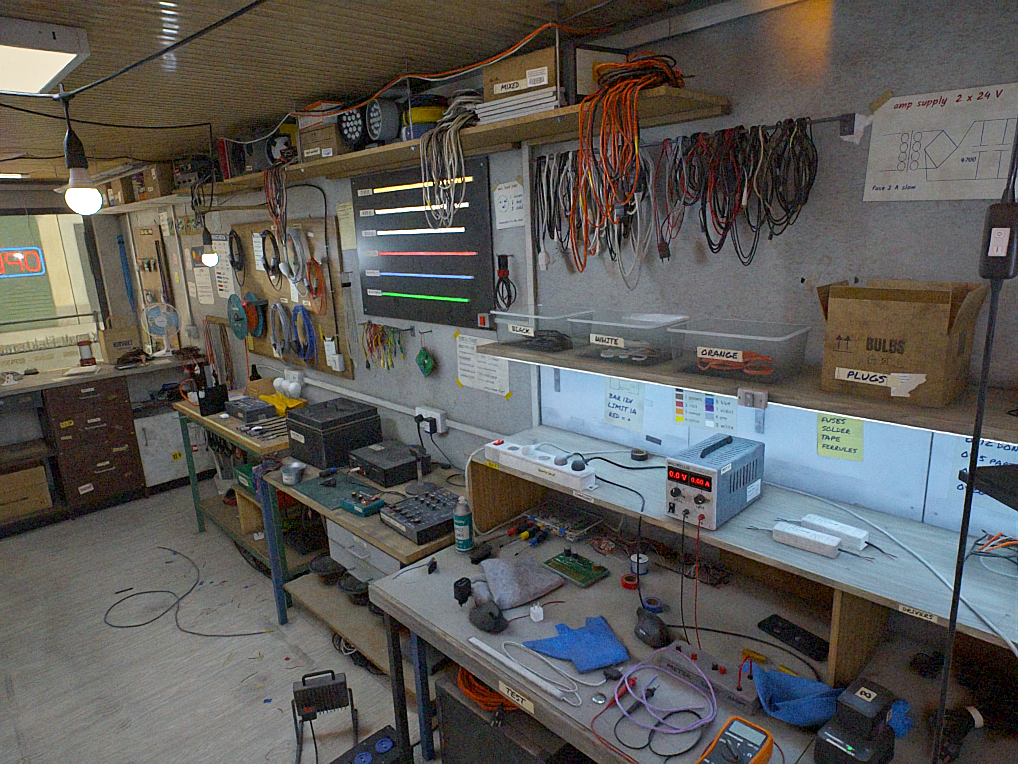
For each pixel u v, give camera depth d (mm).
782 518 1521
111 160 3942
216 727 2439
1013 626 1098
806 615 1642
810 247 1532
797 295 1577
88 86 1425
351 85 2376
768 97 1534
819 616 1635
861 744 1159
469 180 2314
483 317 2371
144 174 4212
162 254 5025
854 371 1300
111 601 3328
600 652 1515
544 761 1566
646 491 1706
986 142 1254
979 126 1257
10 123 2795
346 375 3271
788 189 1543
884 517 1502
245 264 3912
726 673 1391
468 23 1706
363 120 2335
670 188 1681
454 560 1994
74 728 2469
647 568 1891
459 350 2586
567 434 2190
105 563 3725
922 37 1296
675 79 1489
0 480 4081
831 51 1418
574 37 1889
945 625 1131
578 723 1328
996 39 1215
